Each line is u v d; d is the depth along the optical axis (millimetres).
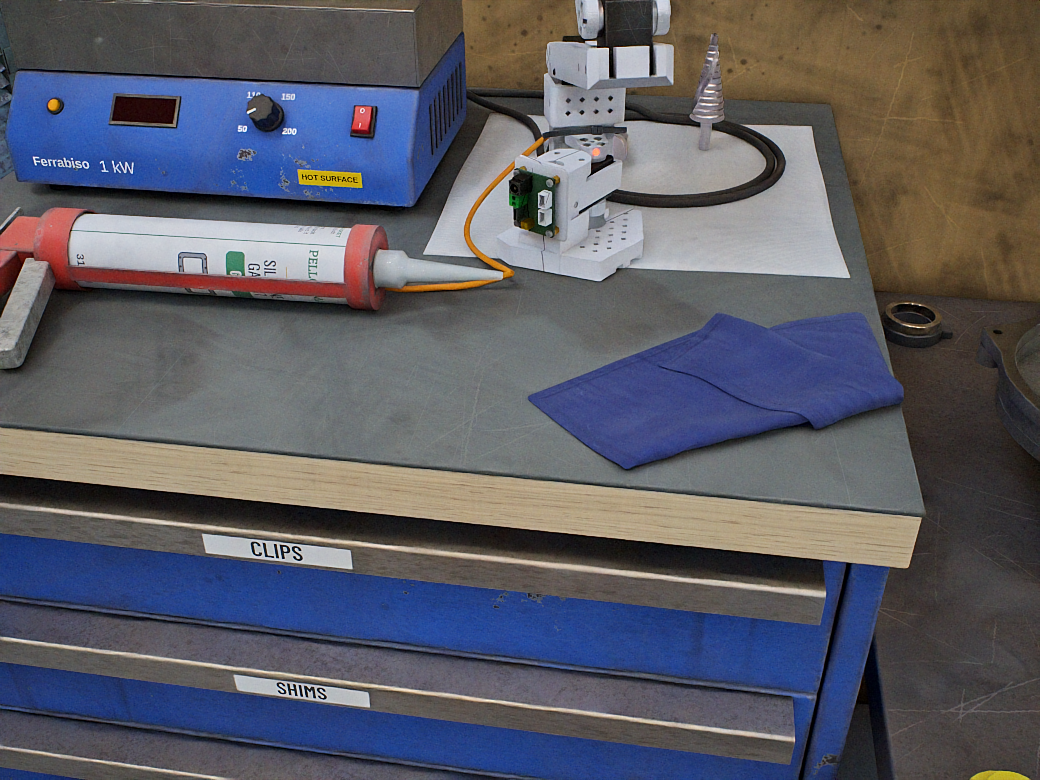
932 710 679
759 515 552
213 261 684
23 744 788
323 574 678
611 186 755
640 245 757
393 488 582
